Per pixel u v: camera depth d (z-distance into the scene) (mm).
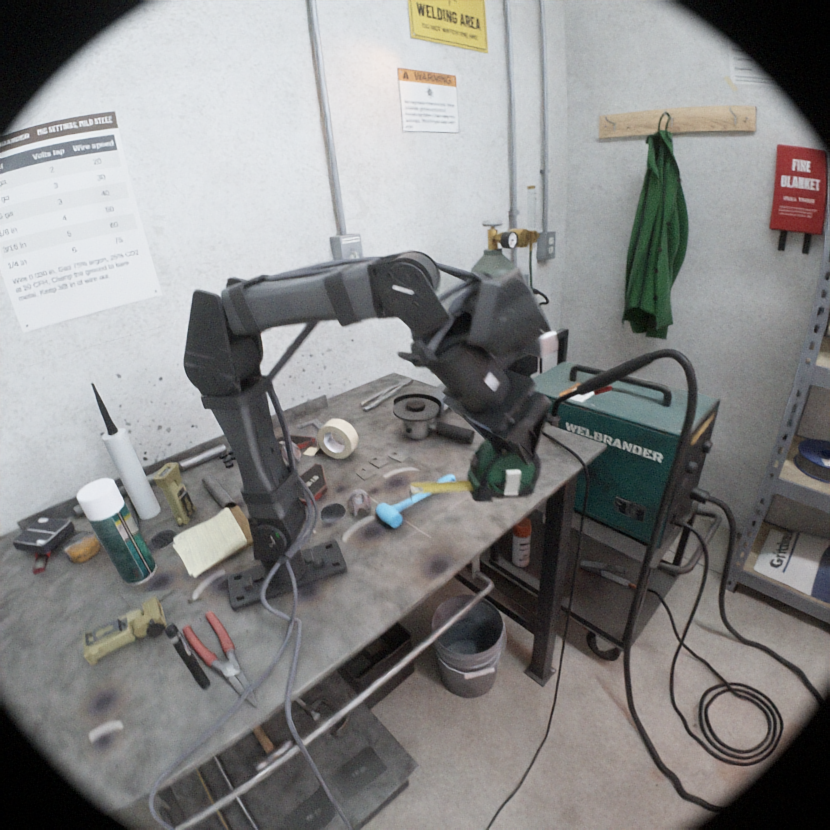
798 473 1307
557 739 1192
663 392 1101
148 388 1004
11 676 533
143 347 970
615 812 986
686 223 1519
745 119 1241
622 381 1180
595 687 1319
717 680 1264
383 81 1150
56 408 880
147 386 1001
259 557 637
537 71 1530
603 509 1236
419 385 1359
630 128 1544
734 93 1238
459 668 1249
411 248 1402
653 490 1091
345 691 1158
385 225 1310
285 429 600
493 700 1326
